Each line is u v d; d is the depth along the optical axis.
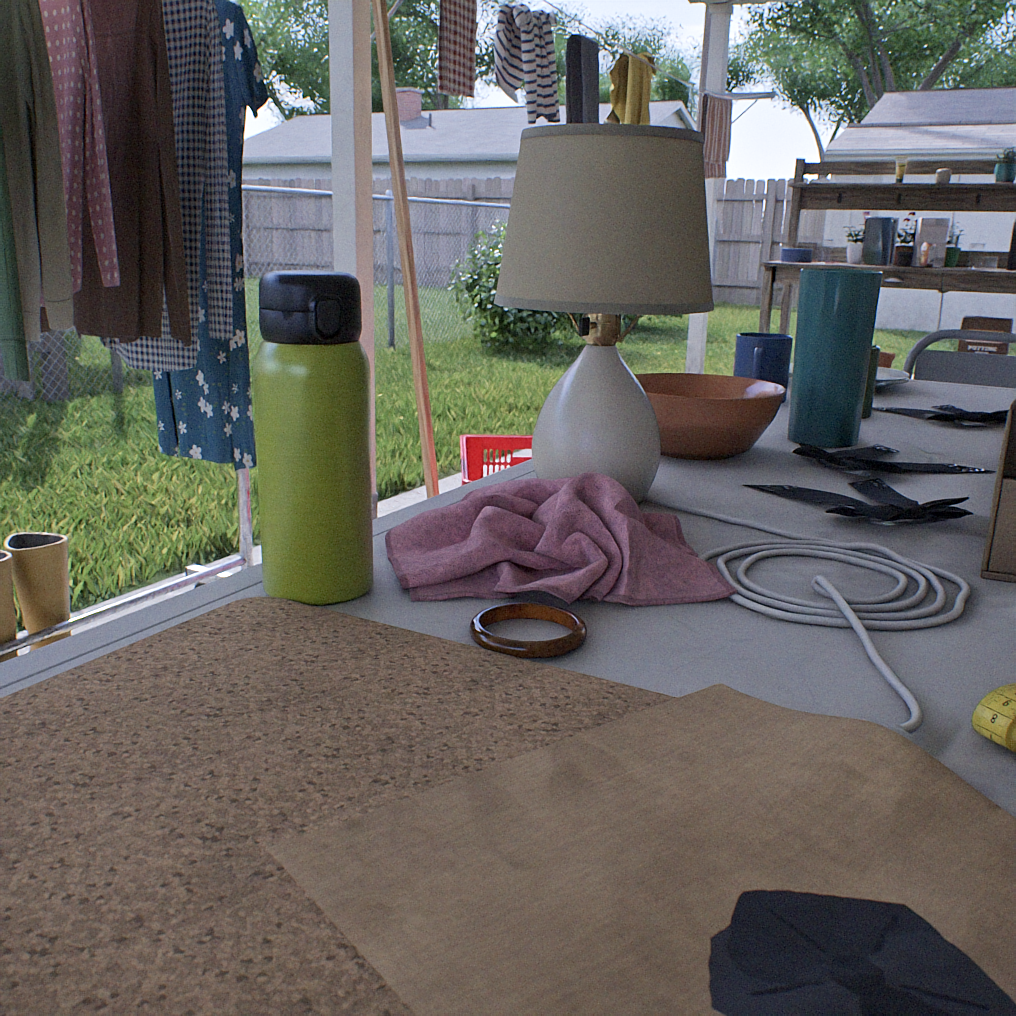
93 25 1.851
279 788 0.422
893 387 1.664
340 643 0.571
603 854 0.381
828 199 5.679
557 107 3.843
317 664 0.543
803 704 0.521
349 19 2.911
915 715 0.493
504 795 0.419
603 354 0.868
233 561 2.472
